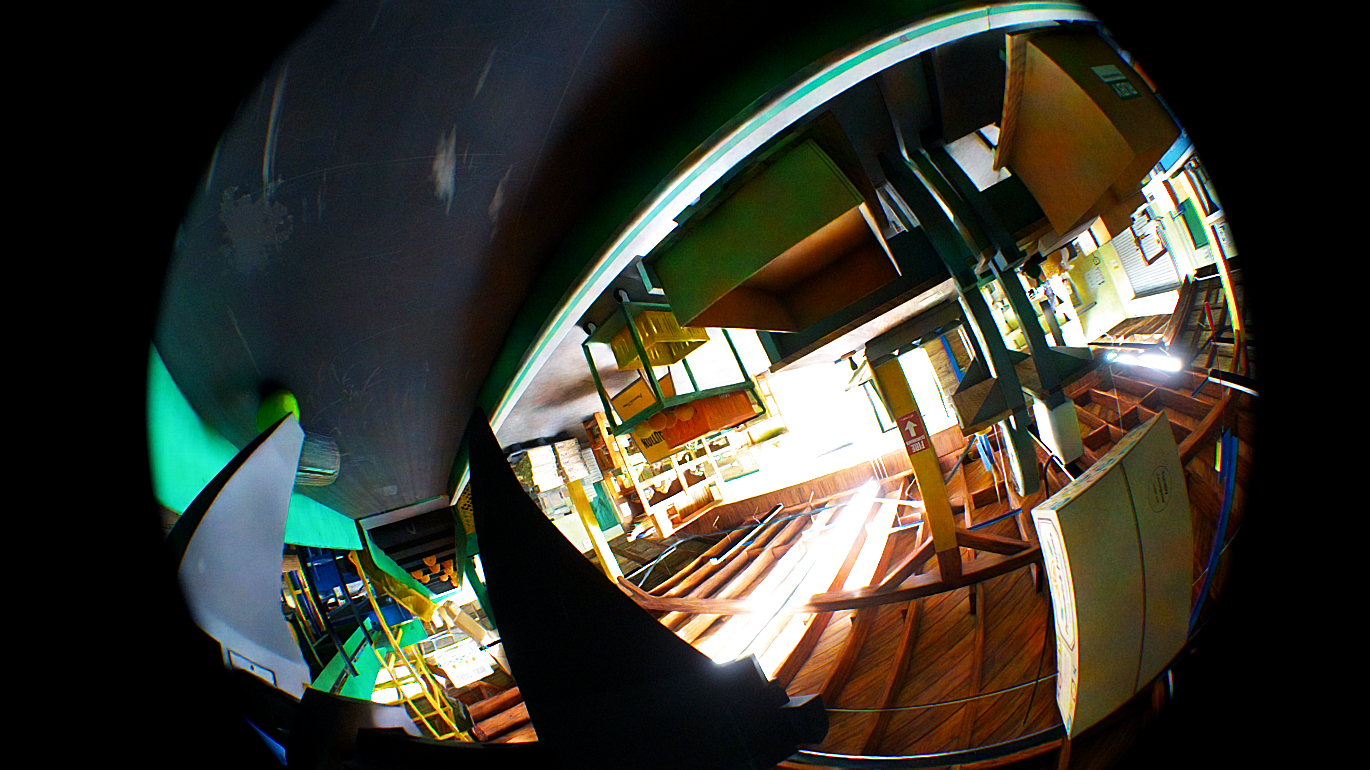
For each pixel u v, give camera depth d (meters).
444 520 0.977
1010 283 0.512
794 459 6.850
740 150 0.149
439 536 1.008
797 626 3.024
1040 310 3.382
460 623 3.460
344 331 0.142
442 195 0.117
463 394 0.358
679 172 0.156
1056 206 0.280
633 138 0.148
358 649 0.873
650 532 4.393
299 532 0.219
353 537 0.571
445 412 0.374
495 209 0.151
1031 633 1.045
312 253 0.074
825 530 5.551
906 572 2.245
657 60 0.098
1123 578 0.116
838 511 6.193
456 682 2.127
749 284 0.651
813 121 0.267
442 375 0.290
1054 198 0.271
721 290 0.401
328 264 0.091
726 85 0.127
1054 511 0.264
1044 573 1.274
